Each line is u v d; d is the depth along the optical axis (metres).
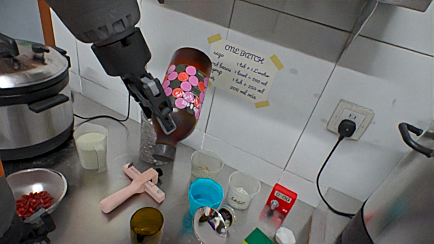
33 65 0.670
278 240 0.691
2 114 0.640
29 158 0.761
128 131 0.960
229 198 0.762
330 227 0.626
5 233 0.332
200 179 0.728
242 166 0.903
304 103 0.707
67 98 0.724
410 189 0.421
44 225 0.445
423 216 0.397
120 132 0.946
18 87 0.623
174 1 0.735
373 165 0.703
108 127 0.955
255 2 0.644
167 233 0.657
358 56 0.602
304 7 0.603
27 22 1.959
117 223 0.651
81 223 0.631
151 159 0.826
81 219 0.640
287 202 0.757
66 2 0.288
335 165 0.751
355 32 0.499
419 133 0.446
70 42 0.991
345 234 0.574
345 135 0.644
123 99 1.009
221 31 0.715
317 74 0.658
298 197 0.860
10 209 0.314
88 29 0.310
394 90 0.602
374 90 0.620
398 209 0.437
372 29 0.566
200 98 0.476
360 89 0.632
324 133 0.721
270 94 0.737
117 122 0.991
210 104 0.842
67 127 0.817
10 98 0.626
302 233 0.744
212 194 0.747
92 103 1.060
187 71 0.471
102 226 0.636
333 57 0.625
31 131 0.706
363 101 0.641
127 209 0.690
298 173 0.817
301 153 0.780
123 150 0.871
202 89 0.484
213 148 0.924
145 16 0.798
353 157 0.717
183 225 0.685
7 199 0.305
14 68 0.637
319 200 0.829
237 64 0.737
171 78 0.467
